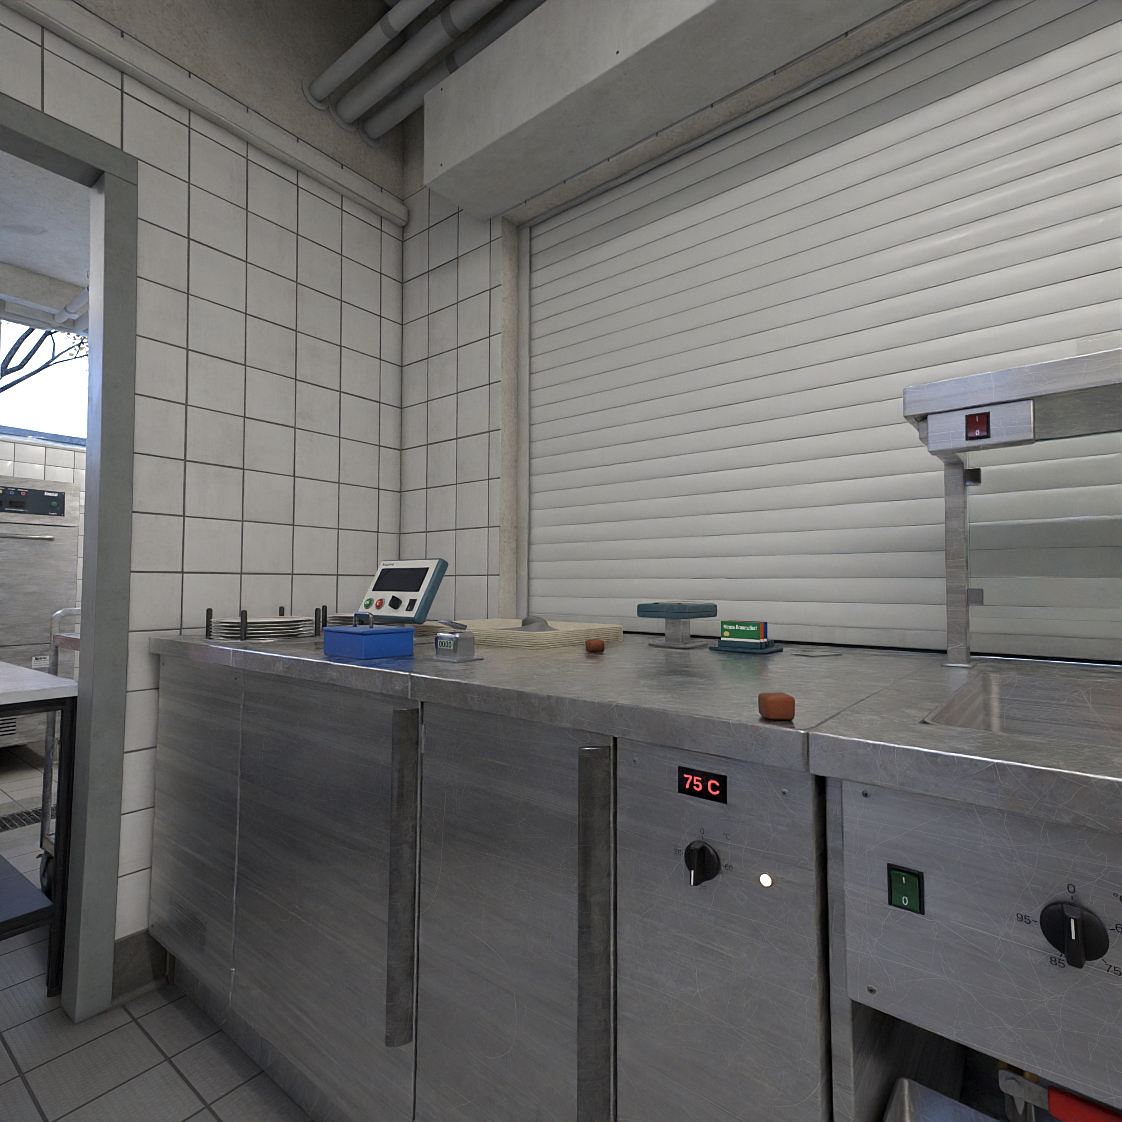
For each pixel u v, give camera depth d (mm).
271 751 1270
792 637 1468
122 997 1595
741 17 1314
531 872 834
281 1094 1305
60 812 1630
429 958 953
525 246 2025
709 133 1622
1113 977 479
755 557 1534
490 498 1979
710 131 1621
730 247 1600
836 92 1454
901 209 1359
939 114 1323
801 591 1460
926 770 533
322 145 2062
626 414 1779
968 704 892
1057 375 816
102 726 1560
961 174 1294
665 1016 705
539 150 1701
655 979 714
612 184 1813
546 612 1943
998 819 523
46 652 3578
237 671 1373
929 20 1322
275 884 1241
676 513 1670
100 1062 1400
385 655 1165
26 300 4227
